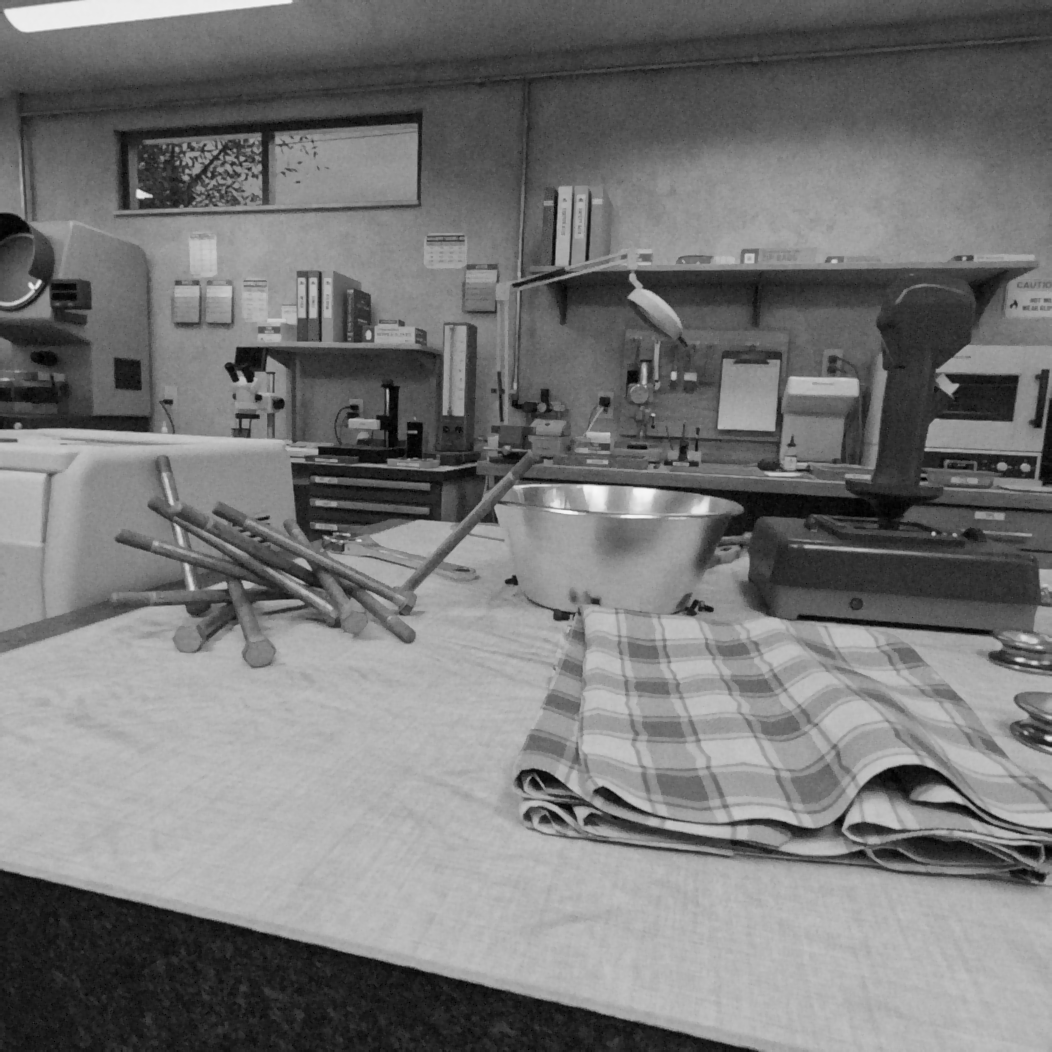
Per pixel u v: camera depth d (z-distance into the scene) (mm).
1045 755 406
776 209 2839
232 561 628
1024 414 2303
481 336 3198
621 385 3073
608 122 2953
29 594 625
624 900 268
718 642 506
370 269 3286
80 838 292
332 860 285
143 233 3555
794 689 411
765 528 759
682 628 522
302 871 277
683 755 349
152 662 494
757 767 331
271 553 583
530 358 3156
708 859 296
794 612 665
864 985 232
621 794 299
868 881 286
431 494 2574
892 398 673
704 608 686
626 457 2674
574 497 822
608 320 3052
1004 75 2599
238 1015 255
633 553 613
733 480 2276
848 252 2795
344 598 573
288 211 3350
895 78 2683
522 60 3006
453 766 365
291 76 3264
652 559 619
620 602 636
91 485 625
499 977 229
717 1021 215
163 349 3609
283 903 259
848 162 2756
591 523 604
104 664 486
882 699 368
